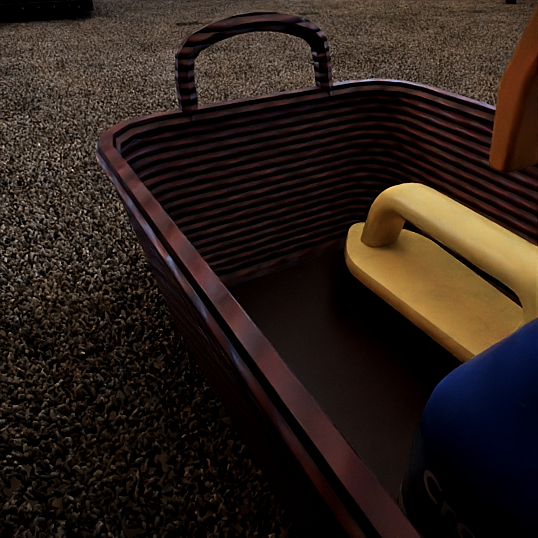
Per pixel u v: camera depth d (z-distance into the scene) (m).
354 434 0.237
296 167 0.334
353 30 1.196
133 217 0.235
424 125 0.324
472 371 0.134
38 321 0.326
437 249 0.306
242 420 0.198
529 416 0.113
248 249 0.340
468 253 0.233
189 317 0.206
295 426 0.105
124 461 0.237
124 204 0.249
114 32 1.220
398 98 0.336
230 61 0.941
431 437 0.145
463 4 1.572
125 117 0.672
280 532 0.212
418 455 0.155
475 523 0.131
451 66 0.888
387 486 0.215
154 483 0.226
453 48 1.011
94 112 0.689
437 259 0.296
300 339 0.292
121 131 0.260
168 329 0.313
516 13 1.396
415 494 0.160
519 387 0.115
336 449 0.099
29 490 0.225
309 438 0.101
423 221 0.255
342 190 0.361
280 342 0.290
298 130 0.324
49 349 0.299
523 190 0.271
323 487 0.096
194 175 0.301
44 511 0.218
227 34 0.279
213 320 0.136
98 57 0.984
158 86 0.801
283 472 0.156
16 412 0.268
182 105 0.282
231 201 0.320
